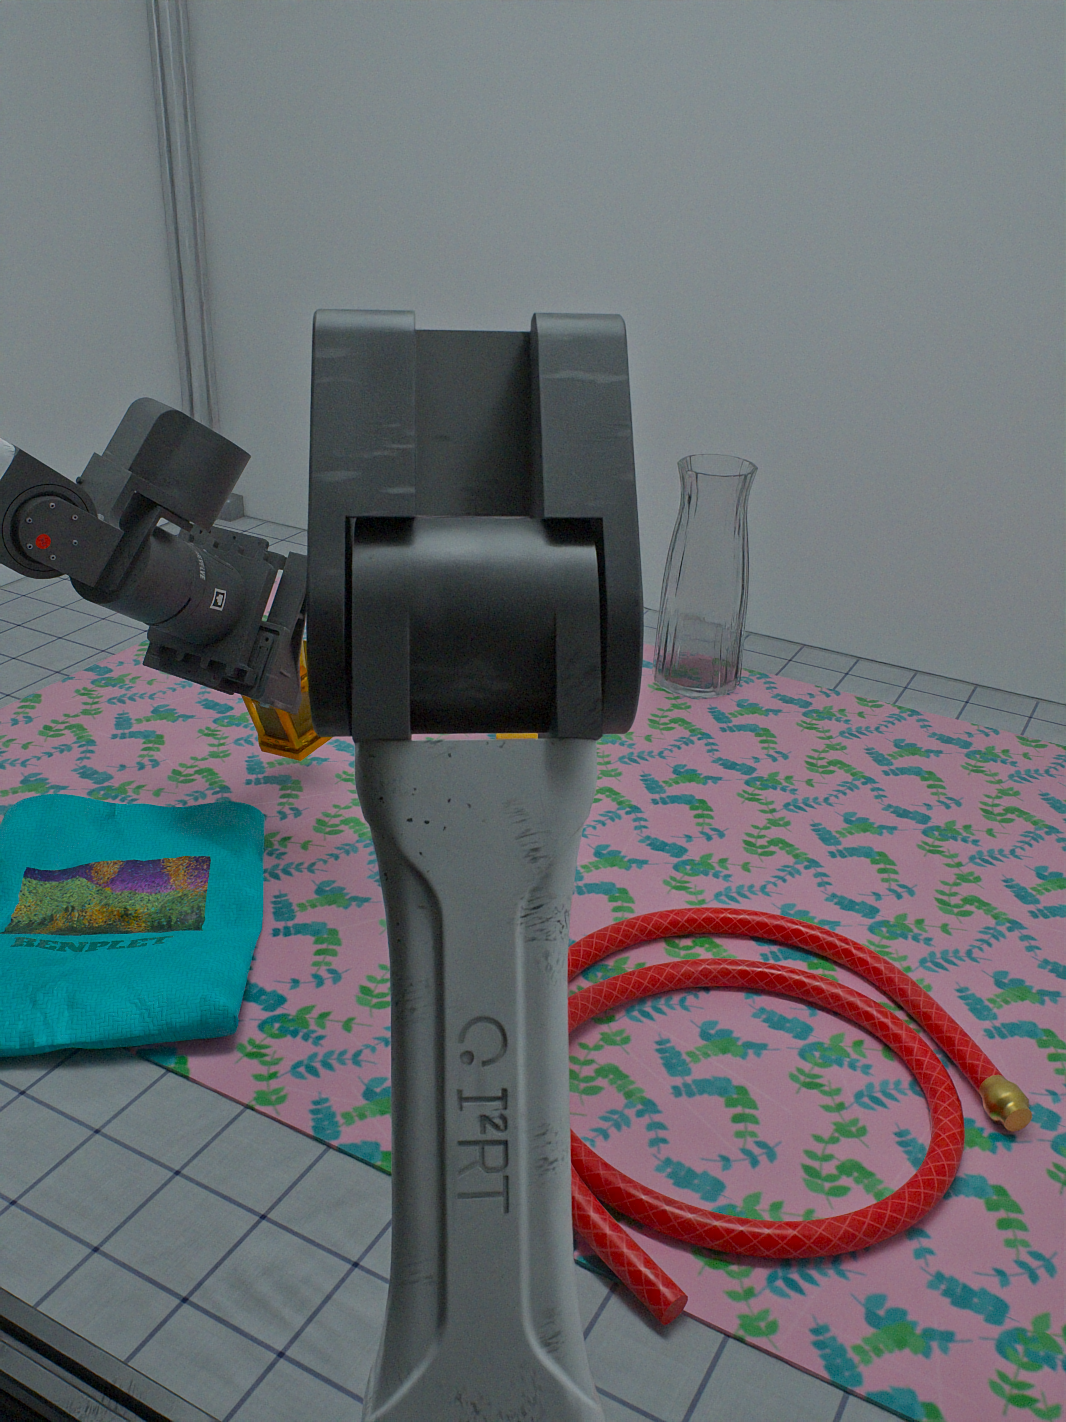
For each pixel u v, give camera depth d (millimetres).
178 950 796
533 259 1285
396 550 355
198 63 1387
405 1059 341
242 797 1003
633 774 1052
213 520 783
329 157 1353
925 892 916
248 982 807
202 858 898
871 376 1169
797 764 1075
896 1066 757
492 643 351
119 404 1457
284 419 1513
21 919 853
